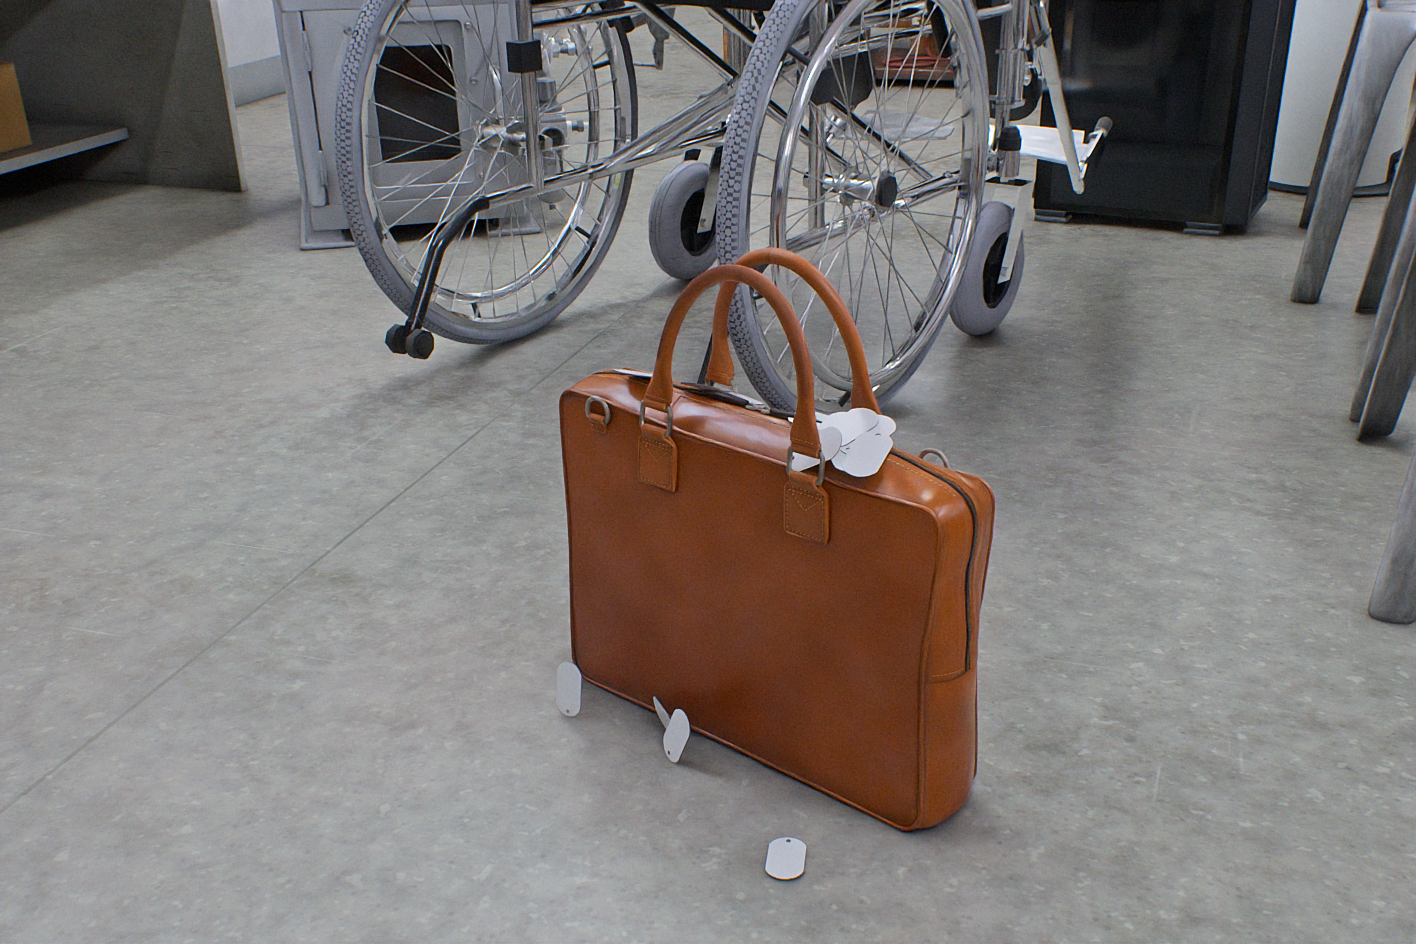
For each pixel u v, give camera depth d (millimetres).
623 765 1298
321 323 2434
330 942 1108
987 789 1257
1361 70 2286
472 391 2139
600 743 1329
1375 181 3025
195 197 3230
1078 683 1404
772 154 3532
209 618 1553
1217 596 1551
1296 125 3014
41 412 2094
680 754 1287
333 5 2683
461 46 2768
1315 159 3012
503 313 2466
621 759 1306
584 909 1132
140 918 1140
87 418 2070
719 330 1257
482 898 1146
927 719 1160
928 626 1122
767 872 1162
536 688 1414
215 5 3131
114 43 3227
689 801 1249
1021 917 1116
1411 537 1463
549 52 2956
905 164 2173
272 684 1433
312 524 1750
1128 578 1589
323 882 1169
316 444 1971
